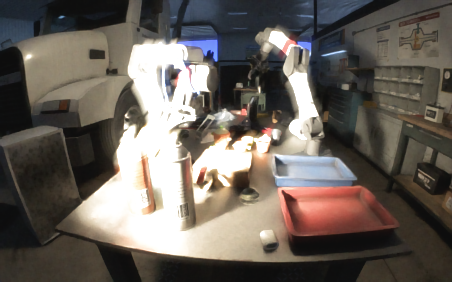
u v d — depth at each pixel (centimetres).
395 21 245.0
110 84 203.0
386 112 244.8
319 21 1364.5
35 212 120.8
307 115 80.3
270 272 76.7
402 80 218.7
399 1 224.1
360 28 357.0
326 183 58.4
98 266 119.2
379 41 298.4
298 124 104.8
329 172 68.2
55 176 136.3
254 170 71.7
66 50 194.7
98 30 260.8
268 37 94.4
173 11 1217.8
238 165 63.6
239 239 40.8
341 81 472.2
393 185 218.0
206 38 2011.8
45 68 172.5
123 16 395.1
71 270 111.3
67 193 146.9
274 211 49.7
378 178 237.6
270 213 49.0
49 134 128.8
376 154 255.3
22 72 150.4
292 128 109.1
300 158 74.3
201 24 1619.3
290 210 49.2
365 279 107.6
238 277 89.3
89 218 44.5
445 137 123.2
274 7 1154.8
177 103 57.8
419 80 186.9
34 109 165.4
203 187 56.4
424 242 125.7
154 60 63.9
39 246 124.6
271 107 780.6
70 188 149.3
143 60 66.5
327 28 533.1
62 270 109.4
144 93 71.4
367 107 286.3
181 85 58.1
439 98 182.0
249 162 65.6
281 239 40.4
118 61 274.9
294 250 37.3
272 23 1565.2
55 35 181.9
